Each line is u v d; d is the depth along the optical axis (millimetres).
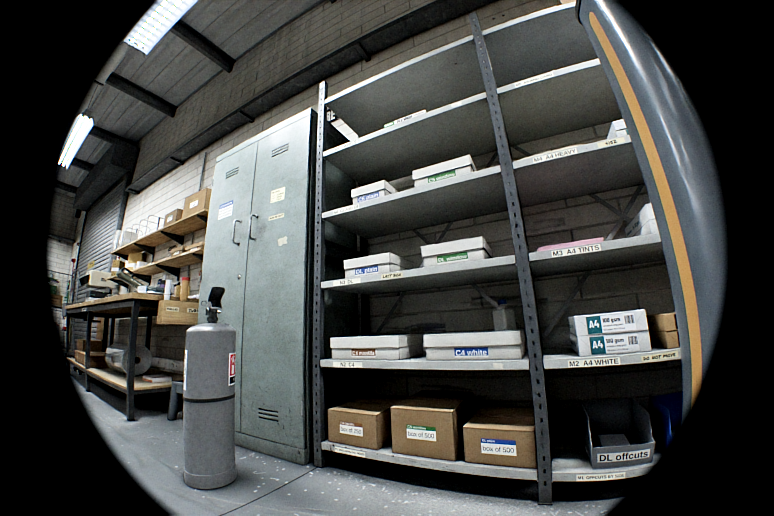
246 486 998
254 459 1254
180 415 1897
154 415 1832
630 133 329
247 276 1618
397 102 1664
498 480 999
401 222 1574
